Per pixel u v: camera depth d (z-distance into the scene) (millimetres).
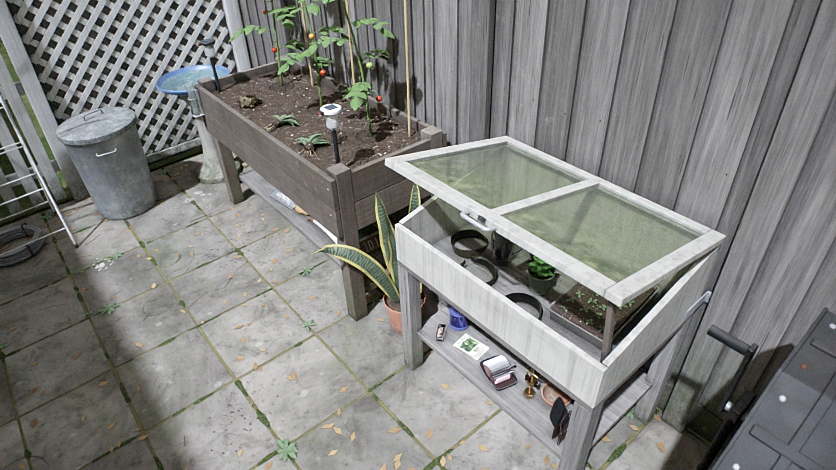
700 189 1607
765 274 1554
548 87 1900
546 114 1957
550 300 1799
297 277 2812
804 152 1302
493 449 1999
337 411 2151
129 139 3094
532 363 1593
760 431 1010
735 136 1457
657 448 1974
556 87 1869
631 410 2105
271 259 2936
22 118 3092
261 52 3638
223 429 2098
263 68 3143
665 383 1946
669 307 1504
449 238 2086
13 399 2228
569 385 1497
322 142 2376
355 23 2137
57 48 3054
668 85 1554
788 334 1571
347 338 2465
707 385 1885
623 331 1678
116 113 3118
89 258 2991
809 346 1070
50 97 3142
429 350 2393
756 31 1310
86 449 2034
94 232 3191
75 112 3269
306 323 2540
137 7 3239
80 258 2993
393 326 2462
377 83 2708
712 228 1622
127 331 2533
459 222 2111
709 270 1621
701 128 1531
